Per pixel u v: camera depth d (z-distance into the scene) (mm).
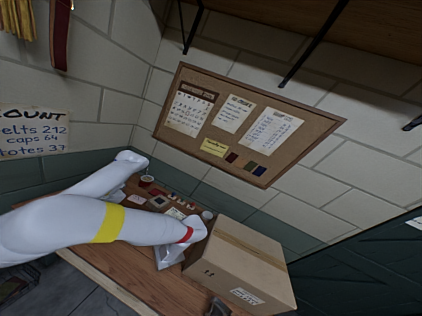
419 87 466
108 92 639
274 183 759
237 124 693
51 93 487
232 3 496
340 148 602
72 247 519
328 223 743
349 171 623
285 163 688
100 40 498
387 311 924
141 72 704
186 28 626
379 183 602
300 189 724
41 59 419
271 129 650
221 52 615
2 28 318
